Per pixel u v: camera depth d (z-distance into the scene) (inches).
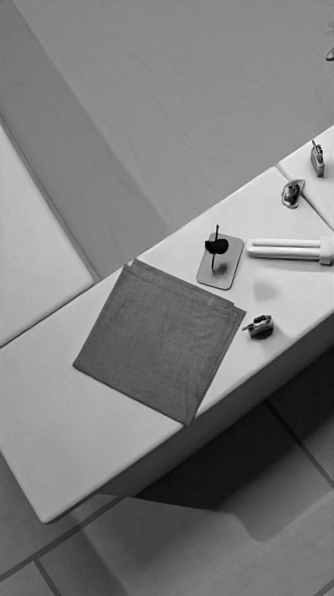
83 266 35.12
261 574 42.84
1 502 44.58
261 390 45.39
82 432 29.97
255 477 47.02
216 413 40.33
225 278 34.77
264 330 32.99
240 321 33.60
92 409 30.66
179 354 32.35
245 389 40.61
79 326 33.09
